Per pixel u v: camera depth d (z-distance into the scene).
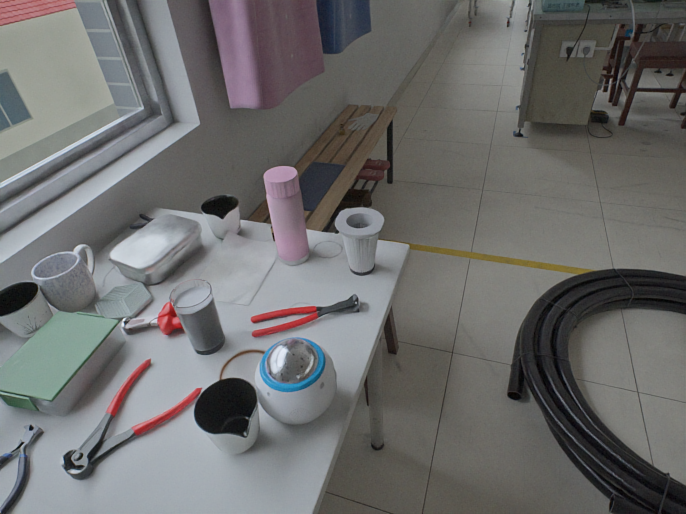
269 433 0.641
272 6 1.355
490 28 5.478
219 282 0.909
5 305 0.817
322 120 2.234
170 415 0.665
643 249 2.031
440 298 1.873
